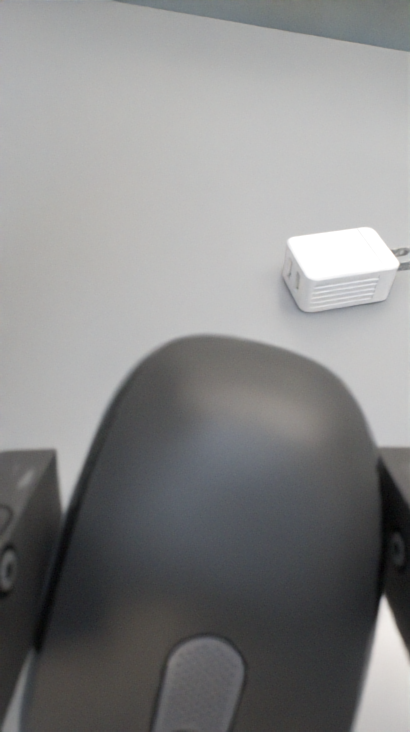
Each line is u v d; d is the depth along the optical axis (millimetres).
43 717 96
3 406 273
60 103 491
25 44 578
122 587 89
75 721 95
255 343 116
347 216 389
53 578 95
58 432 264
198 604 89
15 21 621
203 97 507
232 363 103
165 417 95
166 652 90
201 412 94
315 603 90
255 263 352
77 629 91
